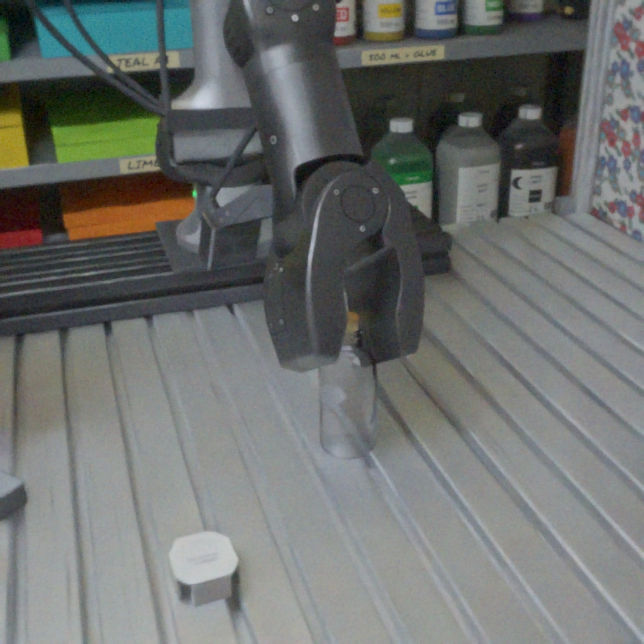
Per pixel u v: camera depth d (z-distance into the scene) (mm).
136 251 848
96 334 778
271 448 614
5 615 476
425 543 524
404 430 648
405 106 2006
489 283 862
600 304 814
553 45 1560
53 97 1680
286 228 576
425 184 1694
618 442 613
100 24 1310
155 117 1514
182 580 474
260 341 760
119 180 1650
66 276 796
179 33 1351
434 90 2012
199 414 656
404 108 2007
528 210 1793
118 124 1474
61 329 815
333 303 537
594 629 460
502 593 484
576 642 452
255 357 759
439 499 559
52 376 712
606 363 722
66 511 556
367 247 564
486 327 776
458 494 566
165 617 489
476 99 2055
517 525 535
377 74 1953
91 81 1769
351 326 566
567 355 727
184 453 631
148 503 573
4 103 1468
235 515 549
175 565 484
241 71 785
